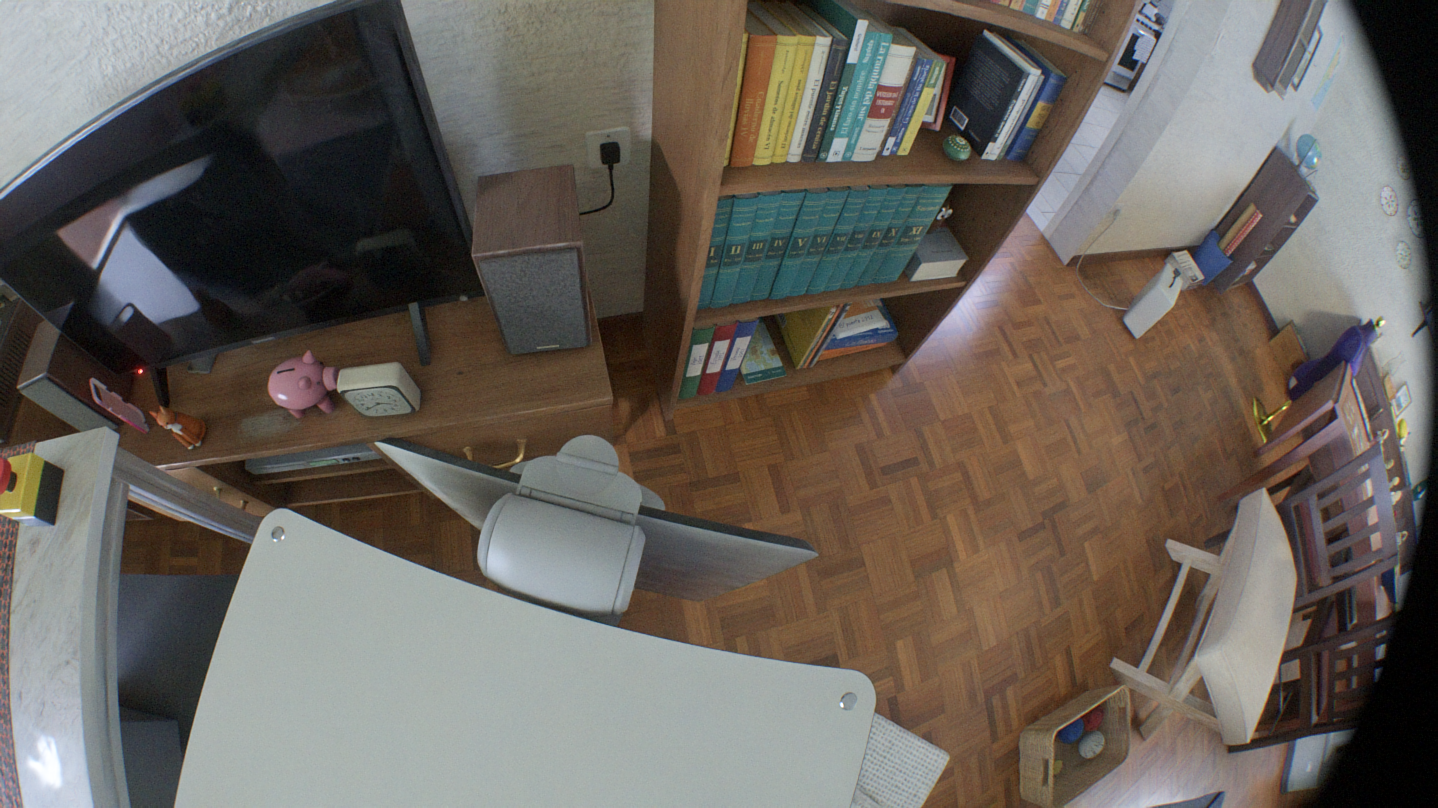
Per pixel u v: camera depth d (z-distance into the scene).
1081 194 1.261
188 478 0.815
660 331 1.138
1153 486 0.957
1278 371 0.976
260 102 0.435
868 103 0.552
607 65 0.731
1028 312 1.344
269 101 0.438
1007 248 1.494
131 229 0.515
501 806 0.217
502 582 0.286
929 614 0.949
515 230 0.618
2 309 0.705
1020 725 0.744
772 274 0.850
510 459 0.922
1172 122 0.731
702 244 0.711
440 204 0.624
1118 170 1.040
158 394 0.796
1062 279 1.407
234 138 0.462
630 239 1.110
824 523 1.100
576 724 0.241
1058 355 1.249
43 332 0.649
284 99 0.442
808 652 0.954
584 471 0.326
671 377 1.099
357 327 0.866
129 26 0.448
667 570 0.534
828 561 1.053
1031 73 0.487
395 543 1.156
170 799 0.575
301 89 0.438
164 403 0.801
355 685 0.255
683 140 0.670
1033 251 1.483
